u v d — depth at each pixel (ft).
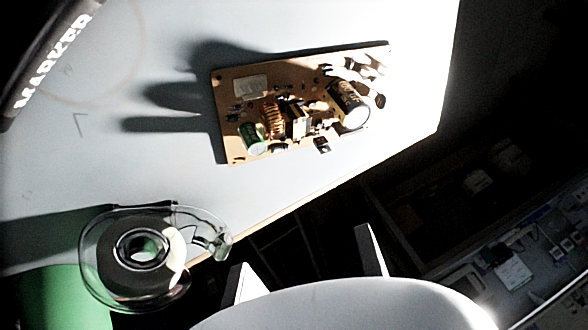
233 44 0.507
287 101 0.650
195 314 5.972
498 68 5.689
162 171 0.645
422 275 4.705
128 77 0.459
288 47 0.562
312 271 7.066
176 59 0.478
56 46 0.330
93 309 0.688
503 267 6.294
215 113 0.599
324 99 0.683
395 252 6.682
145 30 0.419
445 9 0.663
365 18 0.589
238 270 0.261
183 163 0.658
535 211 4.837
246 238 6.177
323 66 0.618
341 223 7.499
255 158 0.741
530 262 6.249
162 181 0.667
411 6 0.615
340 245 7.238
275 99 0.630
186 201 0.757
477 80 5.672
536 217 4.858
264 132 0.688
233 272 0.261
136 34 0.416
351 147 0.922
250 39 0.514
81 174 0.545
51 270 0.667
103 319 0.703
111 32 0.396
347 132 0.734
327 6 0.532
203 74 0.522
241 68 0.538
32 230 0.573
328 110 0.732
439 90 0.908
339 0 0.533
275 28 0.520
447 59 0.809
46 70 0.349
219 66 0.526
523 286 6.056
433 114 1.000
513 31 4.970
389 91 0.802
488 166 7.491
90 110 0.465
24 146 0.440
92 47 0.396
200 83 0.533
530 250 6.364
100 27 0.382
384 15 0.604
